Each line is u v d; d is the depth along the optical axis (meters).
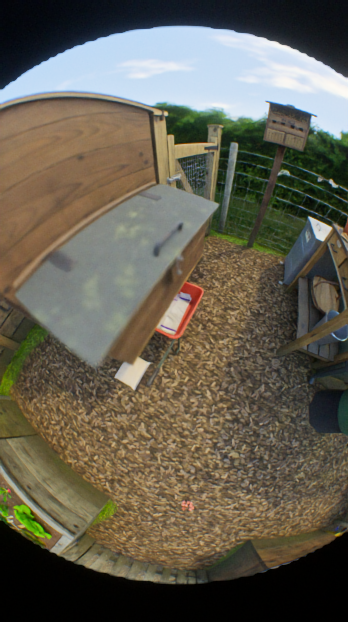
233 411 0.902
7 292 0.269
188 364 1.097
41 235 0.309
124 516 0.440
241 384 1.002
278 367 1.047
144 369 1.062
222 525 0.395
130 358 0.490
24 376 0.981
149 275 0.356
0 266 0.231
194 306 0.974
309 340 0.753
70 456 0.680
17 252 0.263
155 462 0.724
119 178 0.448
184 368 1.082
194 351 1.149
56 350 1.140
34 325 1.272
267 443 0.754
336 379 0.923
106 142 0.311
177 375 1.055
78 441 0.759
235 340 1.185
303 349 0.856
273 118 0.544
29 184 0.208
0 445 0.333
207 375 1.050
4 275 0.249
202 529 0.383
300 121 0.487
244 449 0.751
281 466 0.635
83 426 0.828
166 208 0.501
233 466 0.690
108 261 0.356
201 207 0.543
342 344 0.808
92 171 0.341
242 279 1.524
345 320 0.502
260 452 0.722
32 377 0.987
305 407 0.852
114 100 0.204
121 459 0.722
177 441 0.809
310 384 0.942
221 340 1.190
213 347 1.162
